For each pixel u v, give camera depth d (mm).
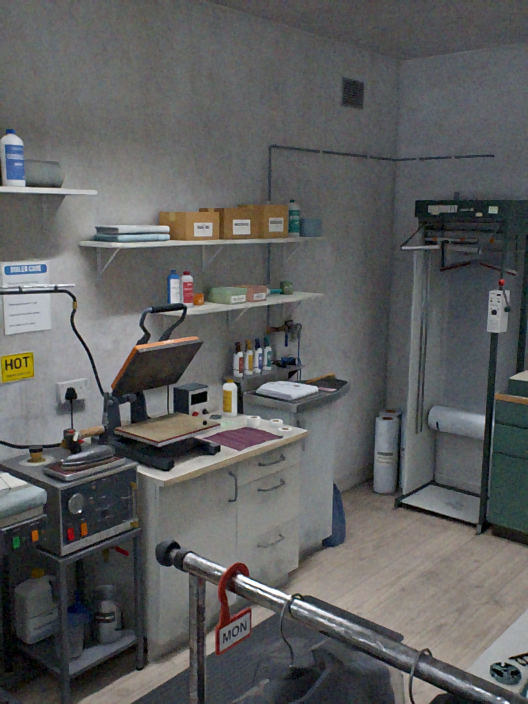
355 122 4629
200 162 3685
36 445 2946
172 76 3483
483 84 4586
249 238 3725
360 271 4887
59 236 3133
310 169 4351
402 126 4975
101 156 3241
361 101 4629
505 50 4474
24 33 2904
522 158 4490
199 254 3760
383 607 3583
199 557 1078
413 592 3728
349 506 4804
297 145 4234
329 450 4035
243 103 3861
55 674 2828
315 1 3565
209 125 3700
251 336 4145
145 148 3416
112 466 2842
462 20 3900
